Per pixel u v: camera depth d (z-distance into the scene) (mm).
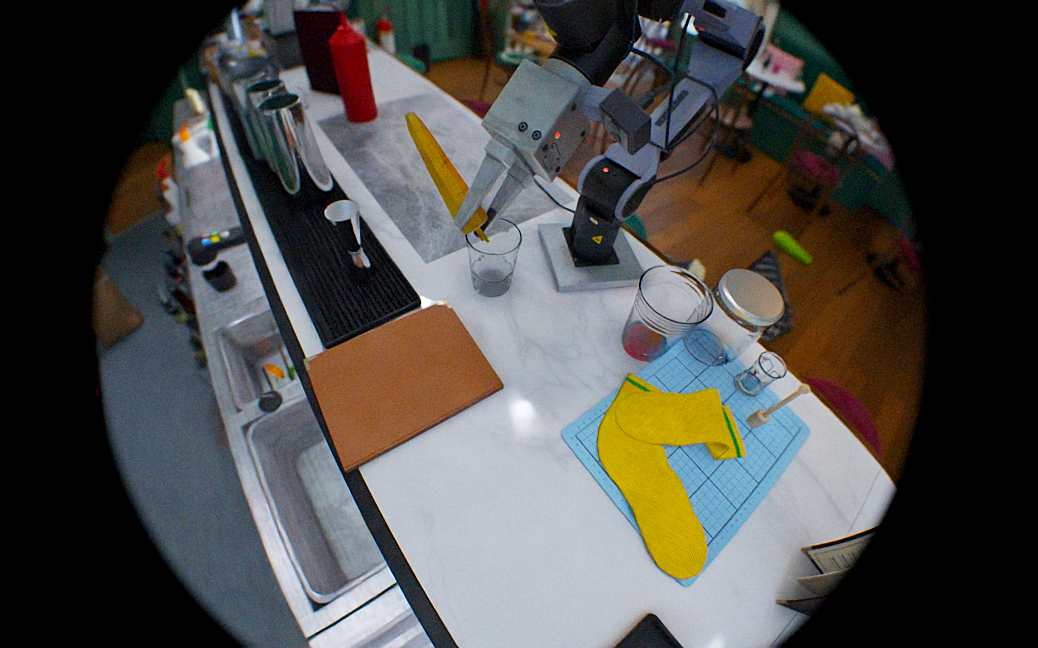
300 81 996
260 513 575
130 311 1571
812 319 2012
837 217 2706
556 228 647
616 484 415
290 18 1041
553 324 545
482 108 1545
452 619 330
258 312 812
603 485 415
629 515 397
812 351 1873
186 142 1088
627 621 337
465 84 3452
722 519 398
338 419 427
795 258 2324
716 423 447
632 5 275
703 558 370
